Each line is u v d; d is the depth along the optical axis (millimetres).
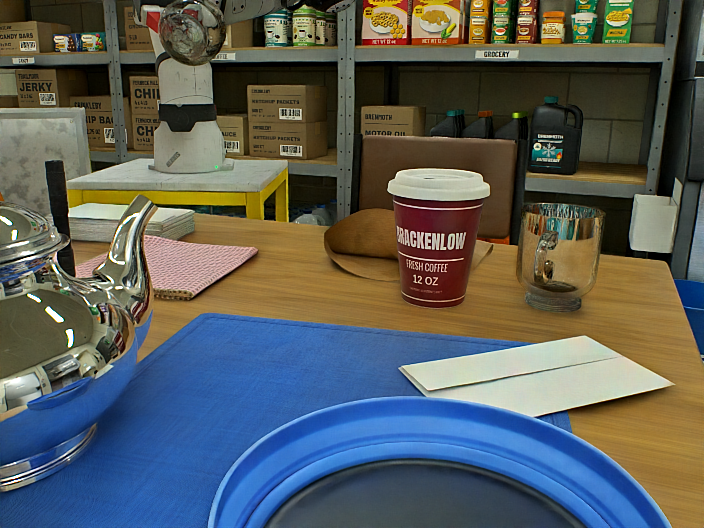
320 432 314
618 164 2722
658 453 342
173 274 629
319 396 396
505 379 415
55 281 311
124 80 3676
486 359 444
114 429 354
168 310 554
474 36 2336
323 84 3207
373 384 413
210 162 1296
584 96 2752
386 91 3084
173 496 297
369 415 325
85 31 3692
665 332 515
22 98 3266
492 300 590
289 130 2718
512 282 645
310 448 308
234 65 3363
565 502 283
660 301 591
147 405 382
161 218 778
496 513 281
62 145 1935
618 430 366
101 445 338
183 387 405
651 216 2002
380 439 325
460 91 2953
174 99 1248
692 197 1933
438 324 529
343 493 296
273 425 361
